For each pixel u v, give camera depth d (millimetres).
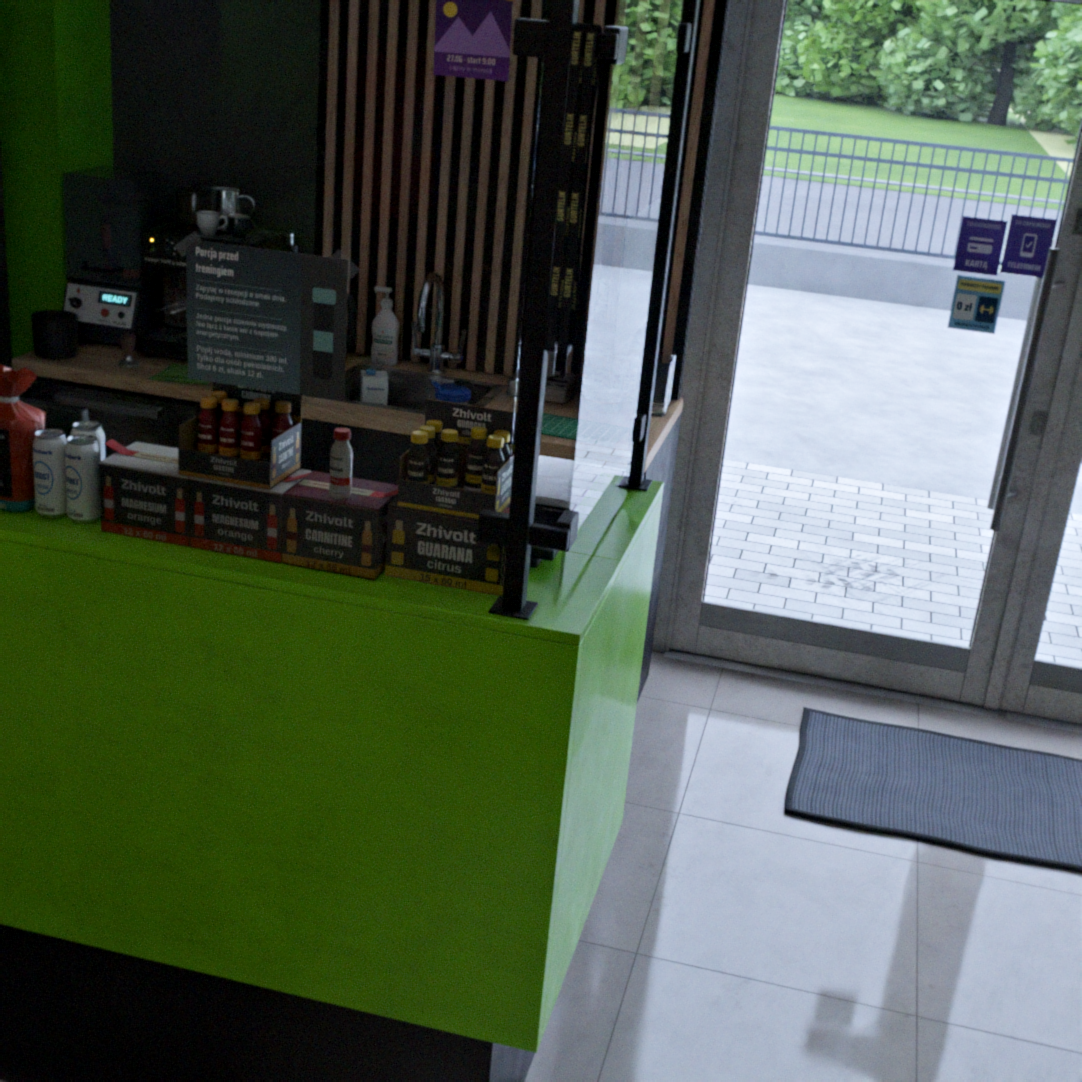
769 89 3900
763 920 3278
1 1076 2622
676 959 3120
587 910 2627
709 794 3772
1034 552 4158
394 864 2233
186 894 2354
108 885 2388
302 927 2319
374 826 2217
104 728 2278
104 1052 2538
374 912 2274
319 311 1992
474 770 2139
